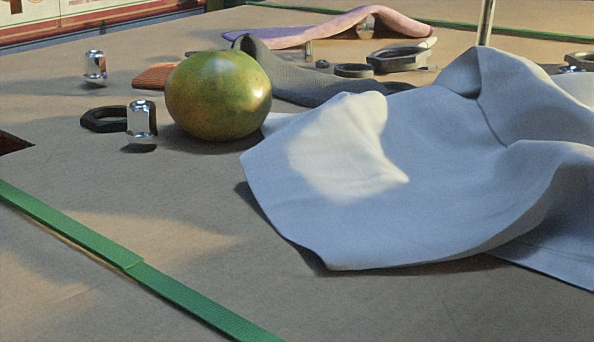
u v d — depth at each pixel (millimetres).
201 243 363
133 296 319
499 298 303
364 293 312
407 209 362
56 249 365
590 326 281
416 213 359
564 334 277
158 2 1407
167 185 436
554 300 299
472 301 302
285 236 362
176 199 416
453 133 458
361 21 785
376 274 326
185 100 482
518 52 704
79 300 319
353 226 355
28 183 451
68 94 645
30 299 321
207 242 364
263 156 413
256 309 304
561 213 341
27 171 471
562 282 312
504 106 451
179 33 885
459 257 323
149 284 322
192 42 830
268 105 489
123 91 645
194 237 370
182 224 385
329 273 329
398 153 427
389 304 303
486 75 463
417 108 476
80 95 640
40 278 339
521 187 369
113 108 571
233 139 495
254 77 481
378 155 413
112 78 691
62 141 524
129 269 336
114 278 335
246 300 311
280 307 305
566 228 337
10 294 326
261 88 481
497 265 328
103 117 573
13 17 1201
